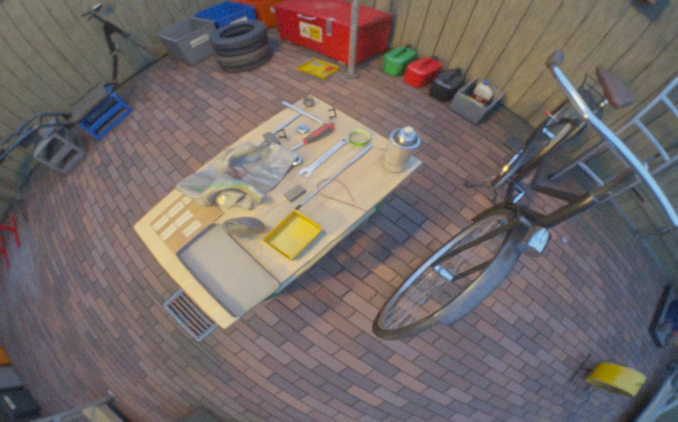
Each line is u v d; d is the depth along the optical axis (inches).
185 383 37.89
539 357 40.11
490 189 54.47
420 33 58.64
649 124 29.45
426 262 46.93
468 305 20.31
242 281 24.11
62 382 30.08
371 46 63.11
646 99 26.17
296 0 58.48
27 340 33.01
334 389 39.37
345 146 29.58
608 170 48.88
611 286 45.13
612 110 36.40
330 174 28.31
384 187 27.85
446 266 48.46
